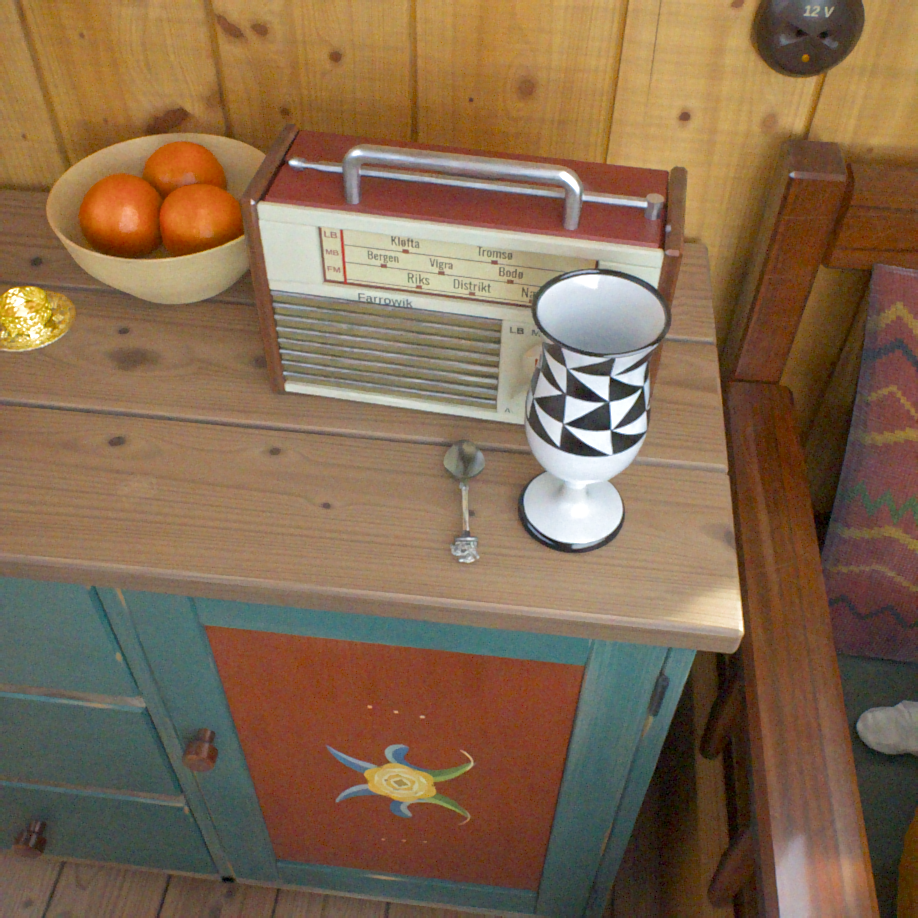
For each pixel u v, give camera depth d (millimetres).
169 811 1046
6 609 782
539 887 1097
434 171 707
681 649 718
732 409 962
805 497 888
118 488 740
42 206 988
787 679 762
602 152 938
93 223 825
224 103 945
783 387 984
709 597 681
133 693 862
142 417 796
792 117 881
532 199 686
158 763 961
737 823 999
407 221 666
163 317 875
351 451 769
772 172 922
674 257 643
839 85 859
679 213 670
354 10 856
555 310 617
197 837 1092
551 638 723
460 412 784
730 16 824
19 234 956
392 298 713
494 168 640
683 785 1091
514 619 679
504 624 685
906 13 807
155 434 778
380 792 964
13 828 1136
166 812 1049
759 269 909
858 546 938
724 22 828
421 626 732
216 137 920
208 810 1040
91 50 911
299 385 798
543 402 619
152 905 1249
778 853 671
